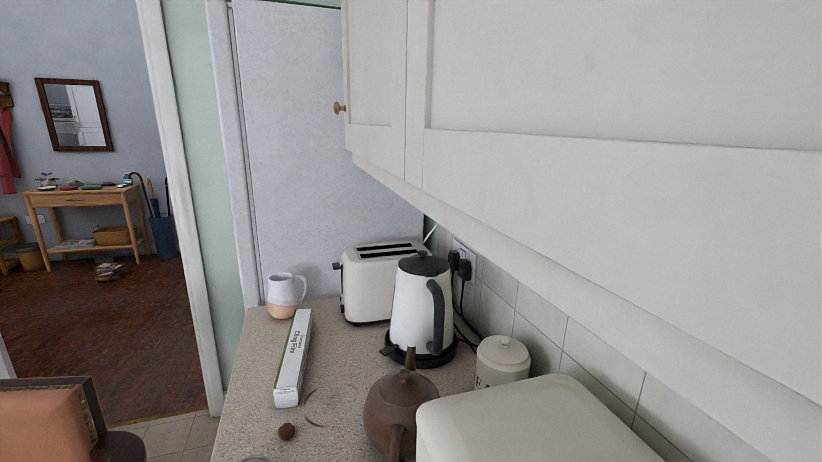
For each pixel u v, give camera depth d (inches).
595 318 7.97
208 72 54.86
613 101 6.59
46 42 125.72
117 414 70.89
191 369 84.05
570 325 24.52
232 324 67.32
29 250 132.25
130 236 139.38
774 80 4.38
